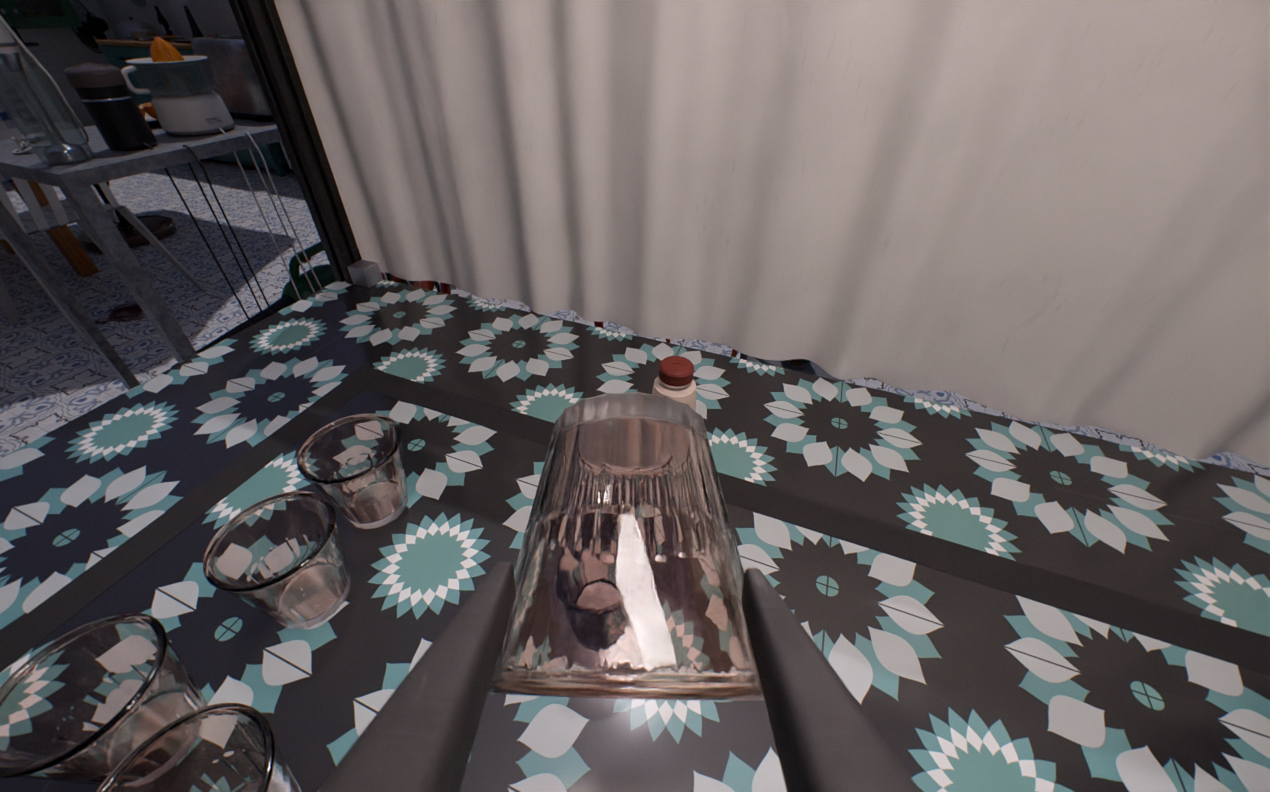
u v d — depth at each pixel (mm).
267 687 378
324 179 818
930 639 408
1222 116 415
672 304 731
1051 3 418
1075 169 487
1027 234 531
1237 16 386
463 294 1891
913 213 546
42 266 1319
